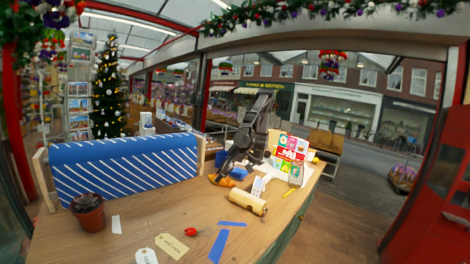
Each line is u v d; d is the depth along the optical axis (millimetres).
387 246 811
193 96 2760
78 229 248
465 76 417
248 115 581
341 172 3001
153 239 302
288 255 1056
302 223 1472
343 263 877
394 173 2288
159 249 278
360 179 2636
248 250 311
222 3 1618
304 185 657
